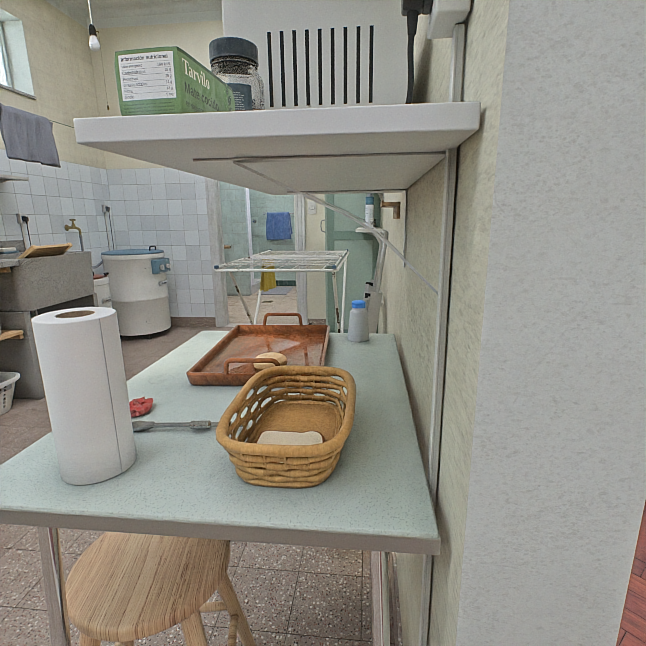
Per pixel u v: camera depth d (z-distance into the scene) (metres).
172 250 4.183
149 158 0.466
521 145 0.301
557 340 0.332
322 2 0.622
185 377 0.883
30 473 0.550
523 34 0.284
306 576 1.272
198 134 0.361
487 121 0.329
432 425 0.504
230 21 0.642
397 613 1.042
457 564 0.414
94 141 0.373
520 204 0.310
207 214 4.041
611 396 0.338
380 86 0.641
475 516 0.378
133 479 0.534
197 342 1.139
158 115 0.361
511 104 0.295
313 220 3.961
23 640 1.087
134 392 0.808
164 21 3.679
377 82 0.640
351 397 0.607
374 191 1.006
